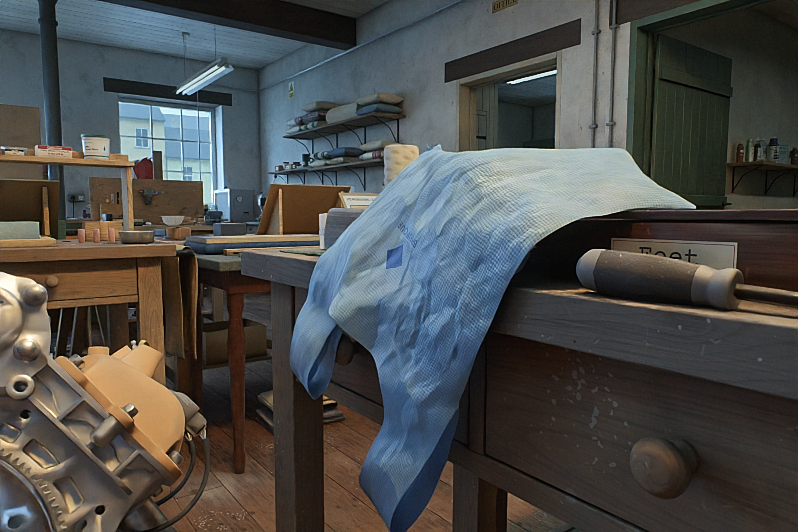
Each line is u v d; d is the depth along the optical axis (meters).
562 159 0.467
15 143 3.968
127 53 7.038
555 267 0.467
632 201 0.407
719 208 4.182
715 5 3.090
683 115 3.782
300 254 0.752
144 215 4.464
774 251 0.329
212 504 1.830
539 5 4.027
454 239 0.450
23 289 0.891
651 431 0.362
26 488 0.810
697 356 0.303
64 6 5.611
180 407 1.018
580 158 0.467
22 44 6.398
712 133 4.035
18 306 0.877
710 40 4.186
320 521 0.829
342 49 6.093
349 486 1.952
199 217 4.542
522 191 0.433
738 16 4.415
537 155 0.475
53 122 4.460
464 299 0.432
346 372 0.671
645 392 0.364
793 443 0.298
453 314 0.439
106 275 1.712
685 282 0.317
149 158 4.786
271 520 1.734
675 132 3.738
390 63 5.500
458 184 0.471
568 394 0.413
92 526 0.875
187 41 6.731
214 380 3.209
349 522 1.723
